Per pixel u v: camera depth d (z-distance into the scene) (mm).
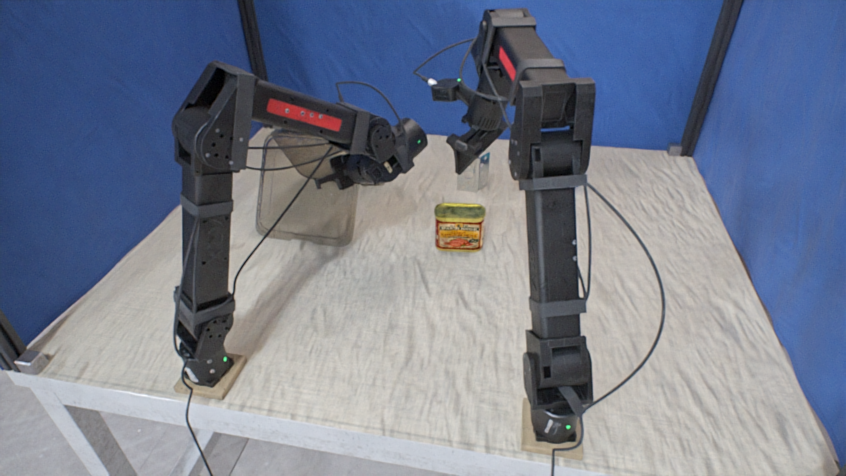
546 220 632
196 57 1247
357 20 1388
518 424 742
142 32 1062
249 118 630
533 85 591
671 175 1312
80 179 951
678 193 1241
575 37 1300
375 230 1141
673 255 1049
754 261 988
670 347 853
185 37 1201
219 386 789
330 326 907
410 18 1356
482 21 769
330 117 737
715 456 696
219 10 1313
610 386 792
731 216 1097
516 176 642
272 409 771
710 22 1227
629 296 954
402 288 984
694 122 1332
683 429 730
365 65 1455
